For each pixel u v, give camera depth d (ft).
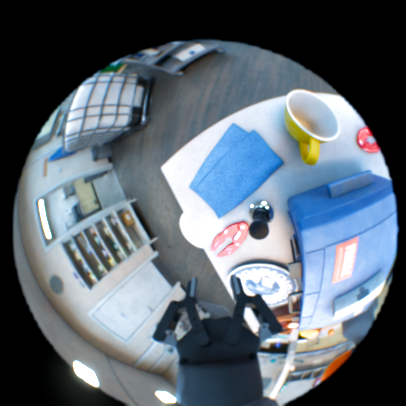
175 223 5.668
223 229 1.123
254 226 0.639
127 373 1.881
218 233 1.175
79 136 1.463
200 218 1.189
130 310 5.432
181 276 8.375
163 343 0.258
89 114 1.013
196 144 0.814
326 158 0.397
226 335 0.252
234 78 1.294
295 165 0.565
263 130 0.543
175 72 1.246
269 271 1.017
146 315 6.128
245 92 1.590
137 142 4.215
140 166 4.915
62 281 2.529
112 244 5.388
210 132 0.712
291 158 0.555
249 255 1.123
